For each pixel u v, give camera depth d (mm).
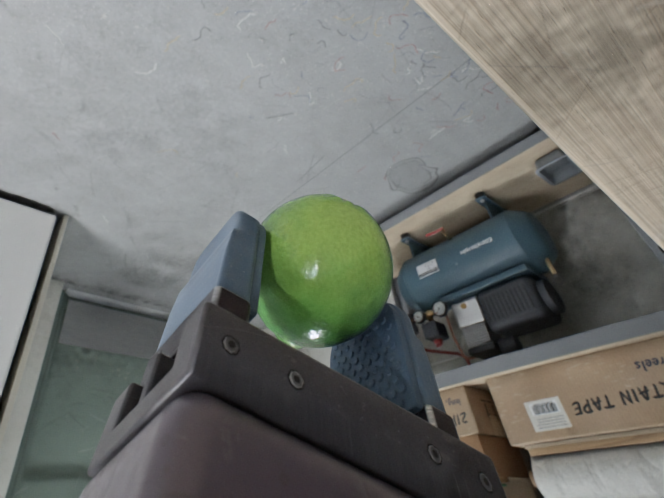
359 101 1339
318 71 1244
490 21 198
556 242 1619
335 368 169
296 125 1406
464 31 201
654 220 341
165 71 1219
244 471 72
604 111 246
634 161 283
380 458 93
